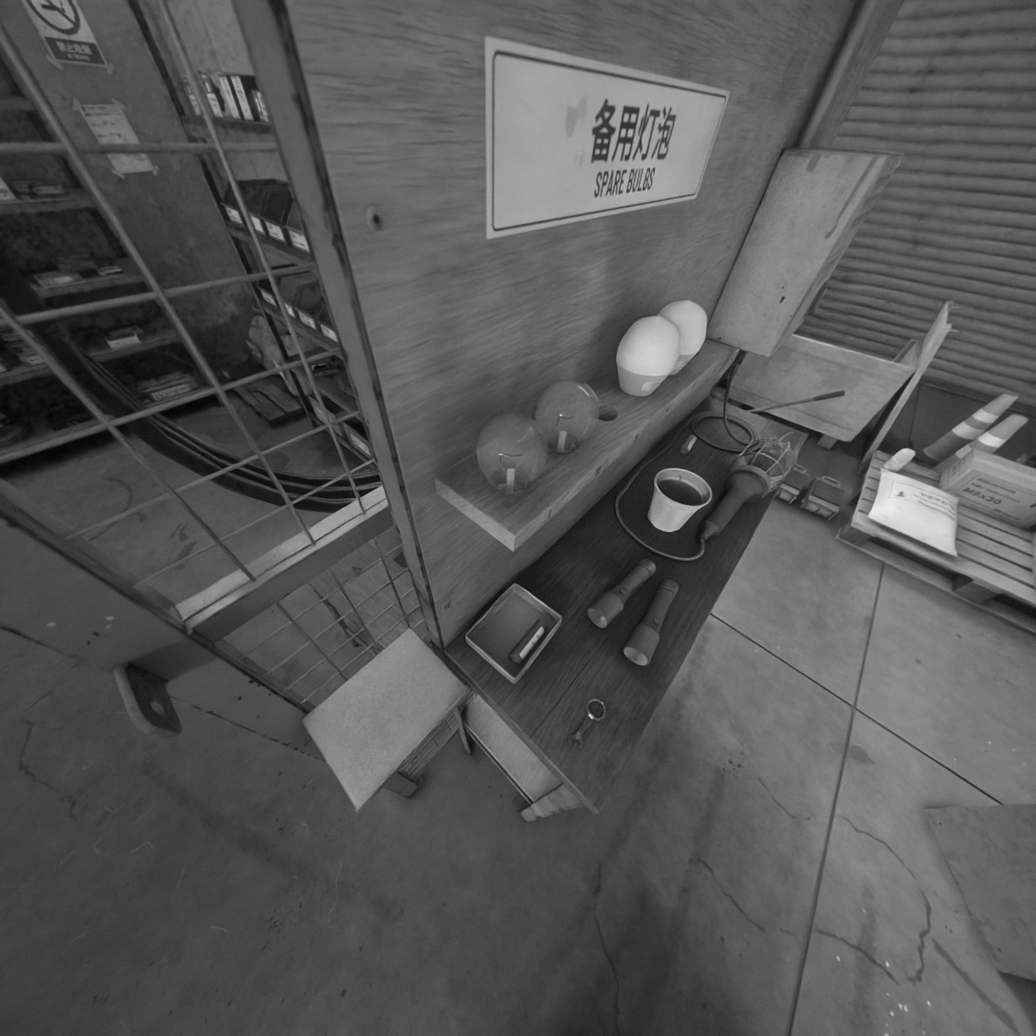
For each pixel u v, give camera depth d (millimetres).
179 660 263
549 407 273
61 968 839
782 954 893
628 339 342
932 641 1468
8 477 1904
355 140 137
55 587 187
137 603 222
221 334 2519
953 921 941
